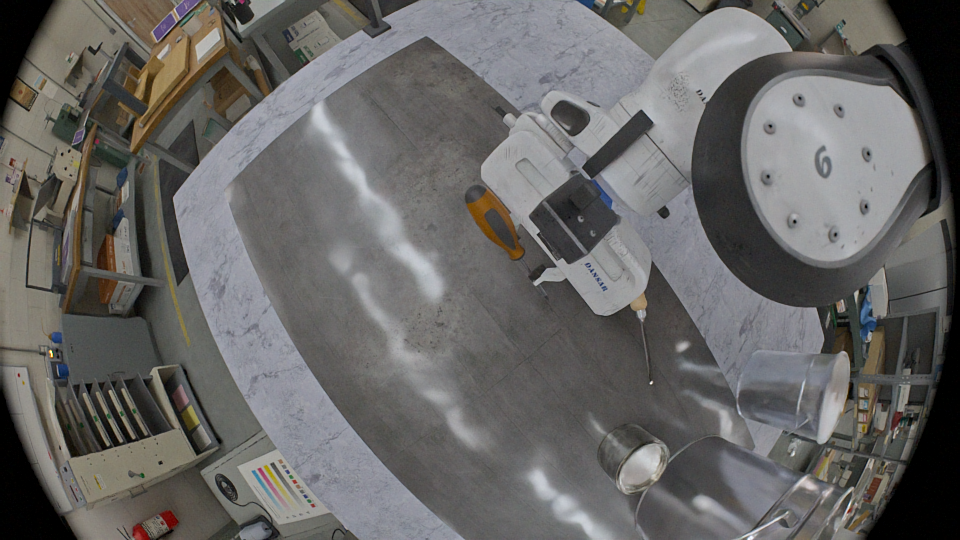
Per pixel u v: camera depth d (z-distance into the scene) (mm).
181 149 1593
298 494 513
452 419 419
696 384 416
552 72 539
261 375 430
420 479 397
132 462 456
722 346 428
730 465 266
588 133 186
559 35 565
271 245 475
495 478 397
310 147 511
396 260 467
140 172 1594
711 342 431
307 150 510
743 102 59
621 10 1768
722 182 74
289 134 520
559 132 229
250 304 455
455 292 457
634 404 416
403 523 378
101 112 1168
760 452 365
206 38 703
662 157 154
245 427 1220
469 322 448
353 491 390
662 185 166
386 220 480
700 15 1891
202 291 459
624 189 179
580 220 159
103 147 1156
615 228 220
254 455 533
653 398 416
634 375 426
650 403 415
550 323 446
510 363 435
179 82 681
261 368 433
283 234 478
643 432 365
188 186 509
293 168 503
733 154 65
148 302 1356
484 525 377
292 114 531
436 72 539
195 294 1371
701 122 86
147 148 722
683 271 458
